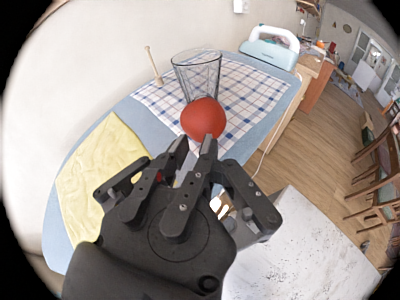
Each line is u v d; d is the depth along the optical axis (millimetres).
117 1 108
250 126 207
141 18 193
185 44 355
